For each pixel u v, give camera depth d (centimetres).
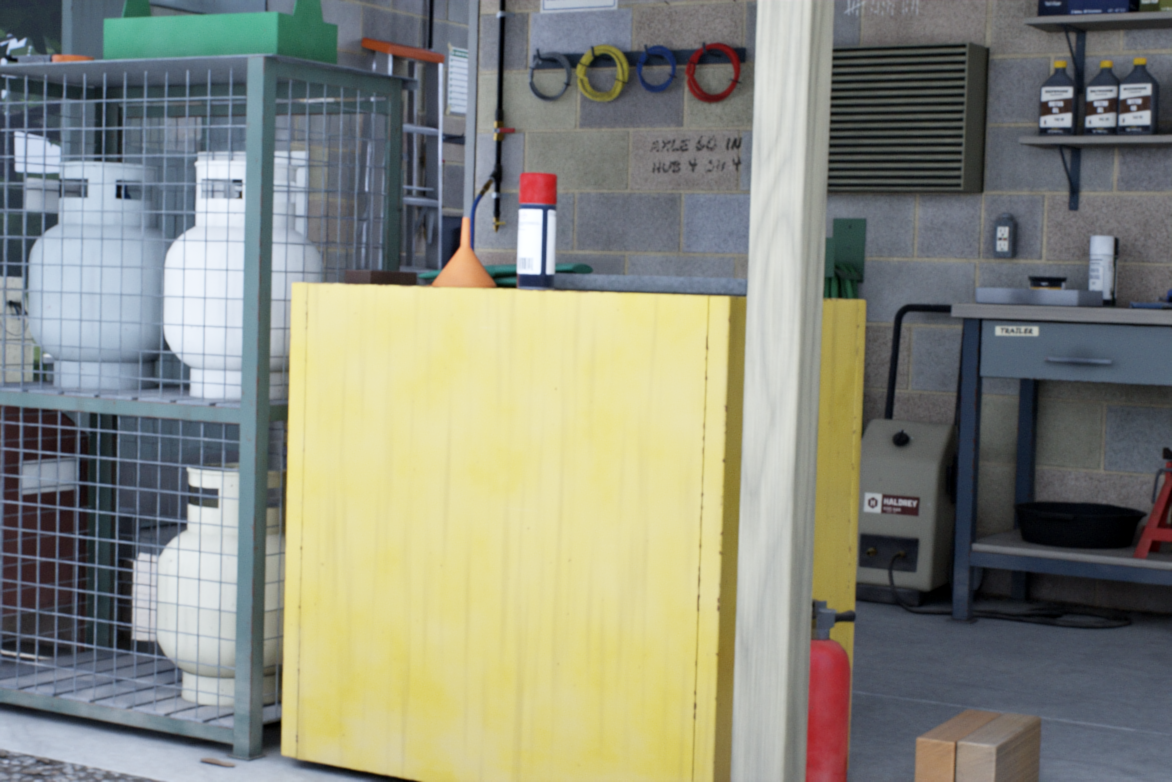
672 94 671.4
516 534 350.4
